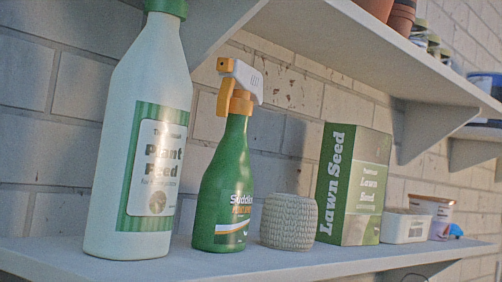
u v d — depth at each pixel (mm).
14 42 590
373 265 842
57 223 646
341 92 1154
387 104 1335
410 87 1193
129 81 565
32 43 606
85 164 671
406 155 1404
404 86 1191
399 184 1426
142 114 563
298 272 674
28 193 615
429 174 1591
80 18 651
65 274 492
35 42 609
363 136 954
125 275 501
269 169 971
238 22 658
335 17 743
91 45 666
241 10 656
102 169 565
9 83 589
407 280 1359
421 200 1284
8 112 590
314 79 1067
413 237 1127
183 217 810
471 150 1696
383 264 870
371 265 836
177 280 512
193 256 642
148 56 576
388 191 1375
